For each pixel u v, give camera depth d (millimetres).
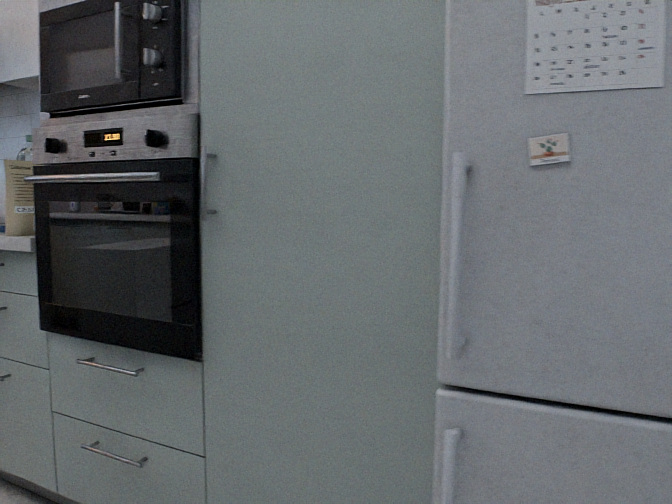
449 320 893
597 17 807
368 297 1100
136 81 1295
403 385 1081
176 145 1260
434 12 993
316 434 1182
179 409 1359
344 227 1111
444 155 935
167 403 1376
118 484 1491
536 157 861
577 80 827
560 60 836
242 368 1258
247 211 1216
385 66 1044
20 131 2455
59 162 1452
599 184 827
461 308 887
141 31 1276
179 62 1258
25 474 1694
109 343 1418
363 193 1086
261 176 1192
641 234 806
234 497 1303
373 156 1071
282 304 1194
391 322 1082
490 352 924
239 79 1198
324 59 1101
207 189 1262
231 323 1262
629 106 799
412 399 1075
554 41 837
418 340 1059
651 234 800
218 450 1313
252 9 1169
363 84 1068
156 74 1265
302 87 1129
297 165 1149
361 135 1078
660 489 819
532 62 855
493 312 917
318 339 1160
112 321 1406
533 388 896
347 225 1108
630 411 834
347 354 1132
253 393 1250
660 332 805
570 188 847
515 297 898
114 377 1459
